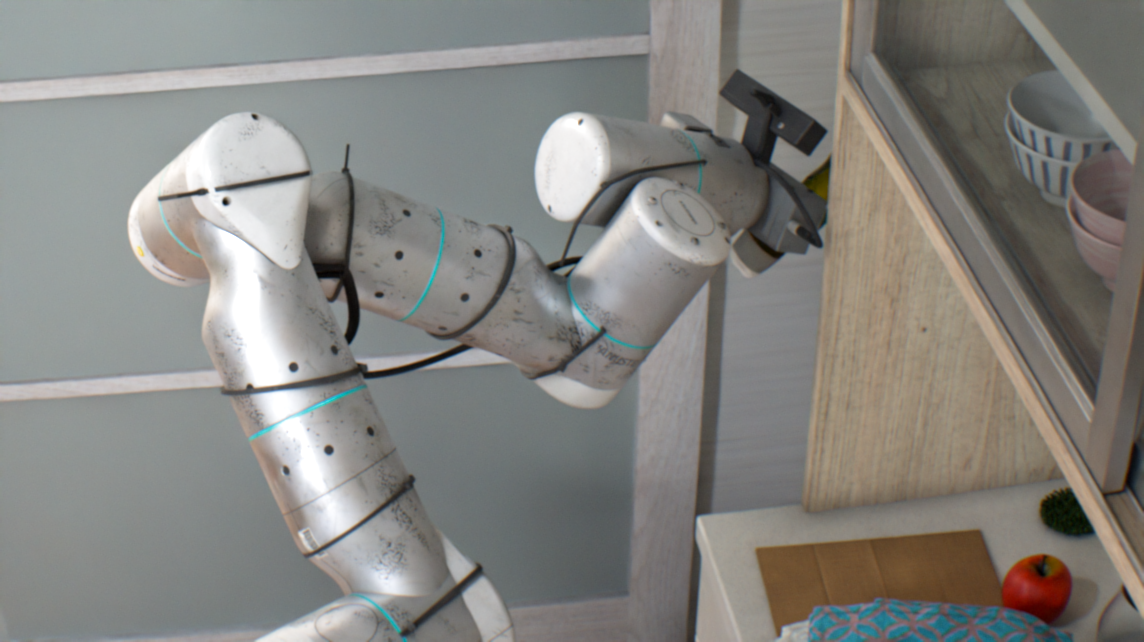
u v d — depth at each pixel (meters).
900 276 1.978
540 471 2.846
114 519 2.839
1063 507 2.052
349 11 2.543
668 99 2.602
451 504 2.860
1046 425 1.421
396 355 2.743
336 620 1.640
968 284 1.577
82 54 2.546
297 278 1.725
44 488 2.811
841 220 1.947
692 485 2.857
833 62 2.640
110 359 2.730
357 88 2.586
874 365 2.020
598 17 2.565
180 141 2.603
